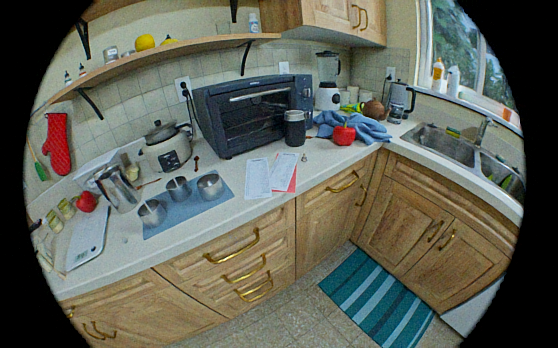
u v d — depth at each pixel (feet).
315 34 2.278
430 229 1.869
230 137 2.194
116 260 0.865
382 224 2.737
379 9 2.115
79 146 1.543
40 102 0.793
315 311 2.745
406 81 2.778
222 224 1.178
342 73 3.767
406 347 1.624
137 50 1.227
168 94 2.109
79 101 1.306
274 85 1.734
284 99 2.183
